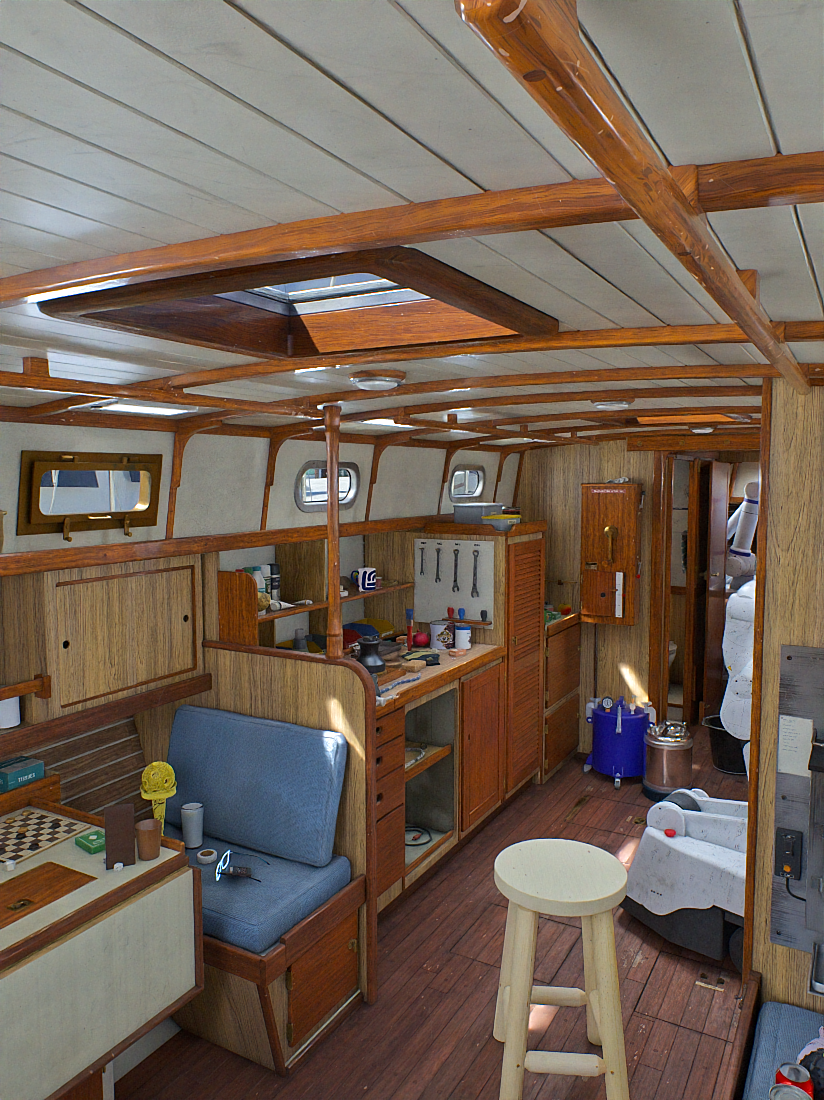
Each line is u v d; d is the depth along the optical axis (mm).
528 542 4099
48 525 2208
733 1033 2478
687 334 1272
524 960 2151
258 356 1515
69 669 2394
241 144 591
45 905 1860
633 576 4630
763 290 1003
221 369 1748
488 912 3168
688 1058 2372
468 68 465
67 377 1758
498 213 676
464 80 480
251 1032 2319
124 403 2069
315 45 446
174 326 1281
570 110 378
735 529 6440
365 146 588
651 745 4230
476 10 302
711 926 2773
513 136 560
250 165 633
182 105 528
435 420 2861
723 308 830
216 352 1563
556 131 548
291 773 2570
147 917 1954
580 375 1889
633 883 3049
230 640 2835
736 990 2685
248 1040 2340
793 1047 1782
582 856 2328
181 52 459
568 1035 2470
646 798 4284
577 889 2142
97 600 2471
